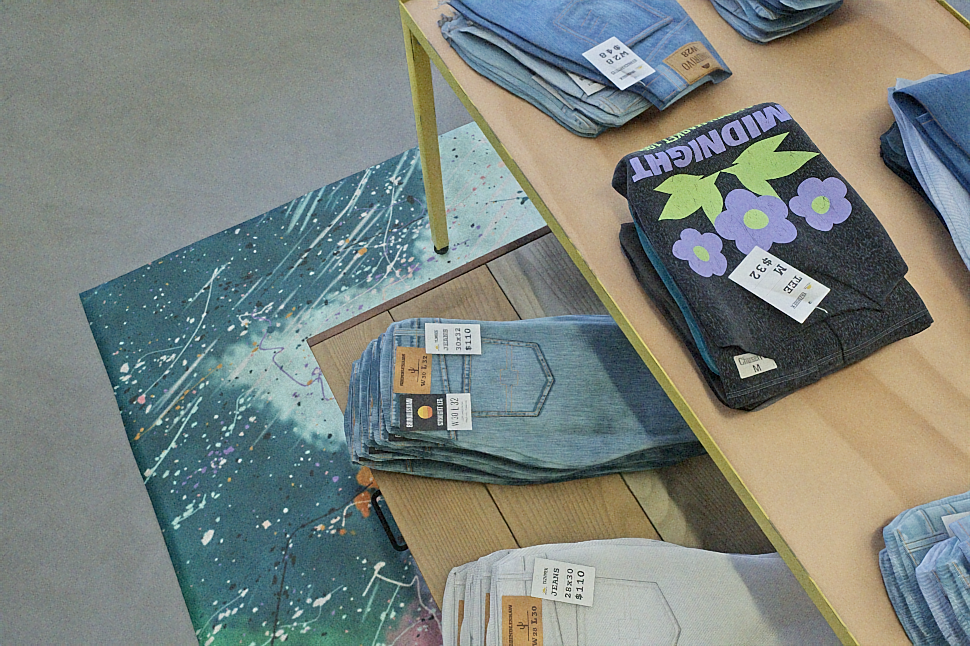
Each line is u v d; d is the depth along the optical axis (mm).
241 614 1525
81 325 1824
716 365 902
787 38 1194
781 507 873
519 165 1093
